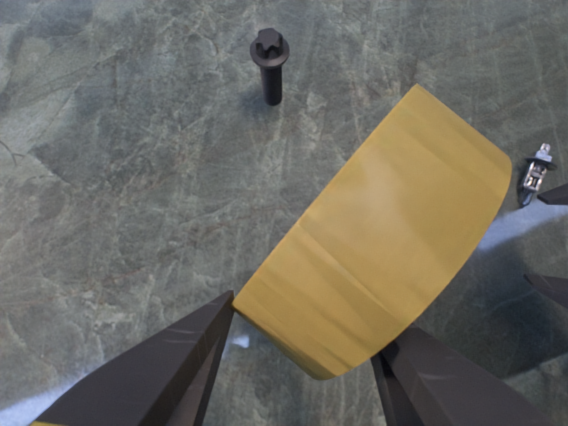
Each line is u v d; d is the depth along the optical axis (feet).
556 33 1.026
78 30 1.024
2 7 1.048
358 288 0.295
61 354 0.798
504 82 0.981
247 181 0.905
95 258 0.854
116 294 0.833
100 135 0.937
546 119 0.953
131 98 0.965
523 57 1.003
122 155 0.922
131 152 0.925
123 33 1.020
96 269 0.847
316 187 0.901
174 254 0.857
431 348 0.302
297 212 0.884
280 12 1.039
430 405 0.248
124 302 0.828
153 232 0.871
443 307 0.827
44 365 0.791
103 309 0.824
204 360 0.333
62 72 0.987
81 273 0.845
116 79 0.981
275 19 1.032
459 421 0.219
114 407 0.224
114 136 0.936
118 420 0.214
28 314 0.820
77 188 0.899
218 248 0.861
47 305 0.825
